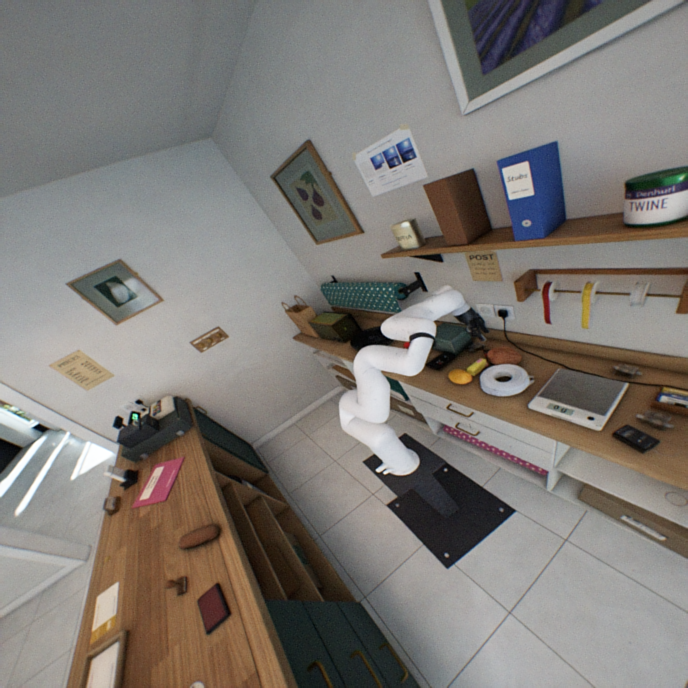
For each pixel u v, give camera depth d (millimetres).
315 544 1328
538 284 888
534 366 998
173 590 685
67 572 1744
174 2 601
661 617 716
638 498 757
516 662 753
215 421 2093
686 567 791
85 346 1505
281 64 821
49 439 4773
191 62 839
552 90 480
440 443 1750
